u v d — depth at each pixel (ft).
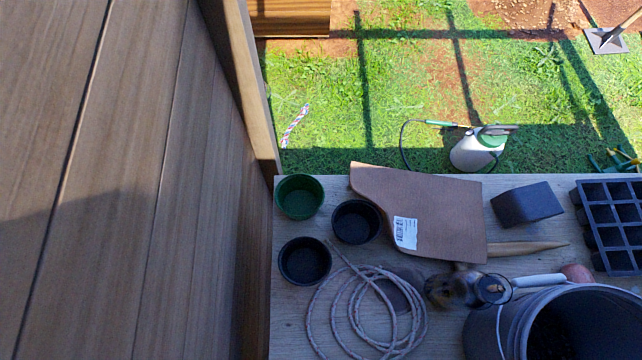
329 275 2.421
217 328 1.957
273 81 6.434
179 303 1.385
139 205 1.062
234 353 2.397
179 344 1.381
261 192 3.861
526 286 1.946
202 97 1.709
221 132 2.083
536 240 2.529
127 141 0.994
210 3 1.657
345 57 6.668
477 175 2.708
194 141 1.584
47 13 0.689
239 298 2.587
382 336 2.285
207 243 1.777
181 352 1.402
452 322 2.321
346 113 6.218
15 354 0.616
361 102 6.229
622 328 1.867
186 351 1.459
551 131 6.119
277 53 6.680
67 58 0.746
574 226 2.570
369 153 5.934
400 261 2.462
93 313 0.831
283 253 2.252
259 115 2.697
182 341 1.414
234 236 2.429
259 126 2.873
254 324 3.288
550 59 6.712
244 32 1.852
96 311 0.842
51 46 0.699
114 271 0.922
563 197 2.651
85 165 0.805
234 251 2.425
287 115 6.189
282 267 2.231
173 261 1.327
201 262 1.674
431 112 6.238
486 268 2.452
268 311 4.438
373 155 5.922
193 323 1.551
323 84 6.440
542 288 2.408
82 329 0.790
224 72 2.171
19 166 0.620
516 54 6.745
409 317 2.329
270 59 6.623
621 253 2.389
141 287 1.071
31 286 0.657
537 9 6.771
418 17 7.059
